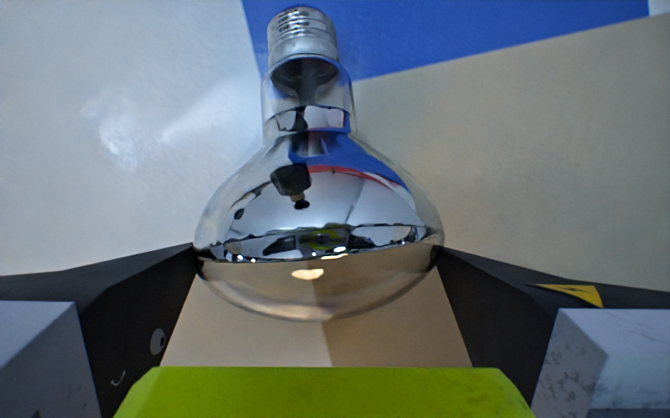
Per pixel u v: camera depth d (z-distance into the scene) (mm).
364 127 155
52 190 145
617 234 173
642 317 60
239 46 147
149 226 150
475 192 164
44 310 55
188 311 155
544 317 65
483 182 164
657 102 169
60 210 146
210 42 146
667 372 52
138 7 142
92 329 62
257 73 149
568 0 159
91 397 62
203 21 145
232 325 158
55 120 142
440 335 169
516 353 73
